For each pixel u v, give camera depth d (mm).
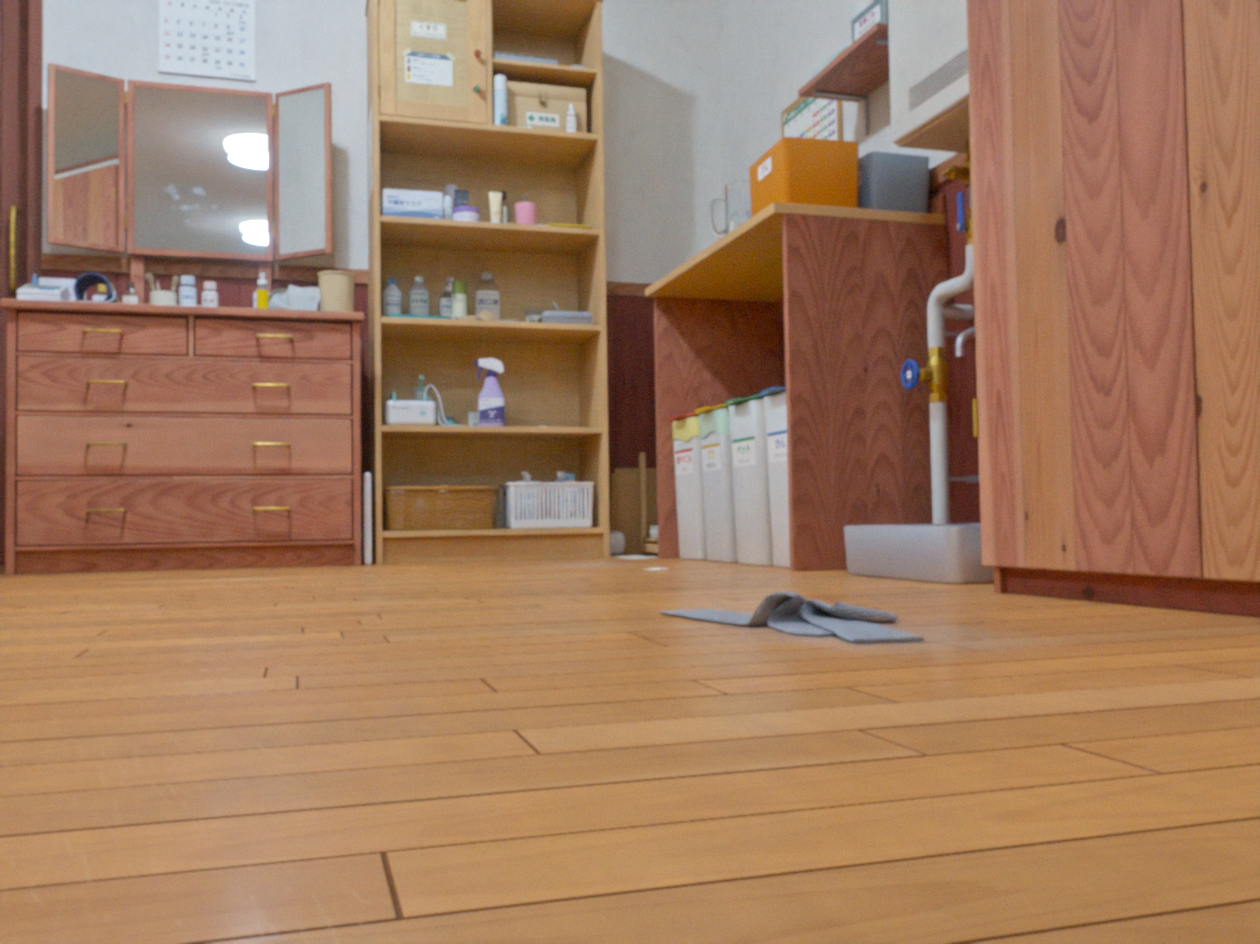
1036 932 333
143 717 728
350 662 1002
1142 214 1417
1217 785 505
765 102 3750
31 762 594
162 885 387
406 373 3757
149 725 698
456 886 381
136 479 3124
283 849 428
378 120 3455
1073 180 1543
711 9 4168
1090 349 1511
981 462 1753
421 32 3513
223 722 705
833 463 2579
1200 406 1327
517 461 3855
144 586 2329
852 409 2599
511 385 3860
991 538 1729
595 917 350
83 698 813
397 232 3586
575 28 3883
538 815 472
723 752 591
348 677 903
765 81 3749
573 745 616
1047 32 1595
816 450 2567
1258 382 1247
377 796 508
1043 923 339
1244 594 1308
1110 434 1475
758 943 326
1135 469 1431
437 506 3490
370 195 3589
